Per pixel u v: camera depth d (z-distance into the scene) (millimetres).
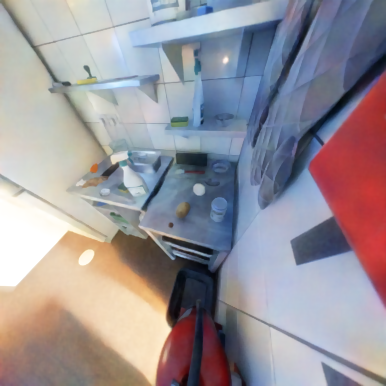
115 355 837
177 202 631
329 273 104
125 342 872
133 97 718
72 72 712
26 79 644
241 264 362
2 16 553
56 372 812
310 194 139
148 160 753
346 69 83
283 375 135
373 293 75
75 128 885
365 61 75
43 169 759
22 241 1150
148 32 346
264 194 184
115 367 804
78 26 554
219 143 778
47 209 807
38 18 573
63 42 615
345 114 113
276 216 206
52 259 1315
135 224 1074
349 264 90
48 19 566
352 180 61
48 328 958
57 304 1053
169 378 198
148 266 1184
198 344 188
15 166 654
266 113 271
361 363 76
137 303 1008
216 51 490
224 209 458
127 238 1395
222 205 464
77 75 716
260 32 428
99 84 531
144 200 661
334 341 92
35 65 665
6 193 644
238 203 569
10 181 653
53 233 1367
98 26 535
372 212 51
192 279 1052
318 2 186
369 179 54
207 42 479
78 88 572
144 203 653
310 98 113
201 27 313
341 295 92
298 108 129
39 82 688
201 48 496
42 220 1262
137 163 729
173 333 248
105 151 1170
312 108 112
